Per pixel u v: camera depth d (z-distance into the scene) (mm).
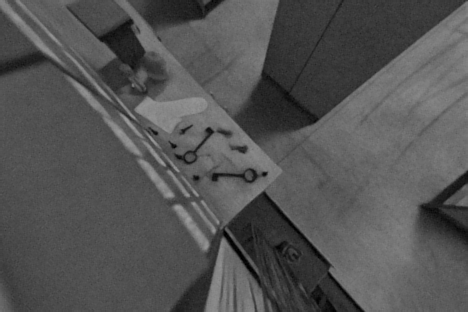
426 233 1253
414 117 1488
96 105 253
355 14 841
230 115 1510
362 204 1297
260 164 481
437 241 1242
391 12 767
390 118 1489
